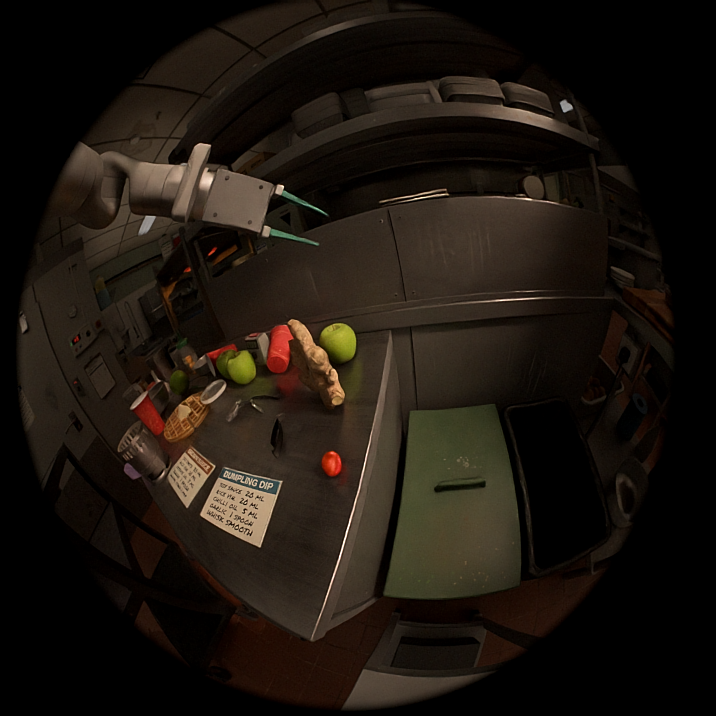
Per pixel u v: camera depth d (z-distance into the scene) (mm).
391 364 463
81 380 566
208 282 656
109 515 251
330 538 158
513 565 151
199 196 155
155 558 507
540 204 225
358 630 336
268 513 190
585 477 190
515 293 358
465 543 245
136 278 2387
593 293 238
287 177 510
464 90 154
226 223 204
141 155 615
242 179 186
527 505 241
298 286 522
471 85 135
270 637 285
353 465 231
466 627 165
